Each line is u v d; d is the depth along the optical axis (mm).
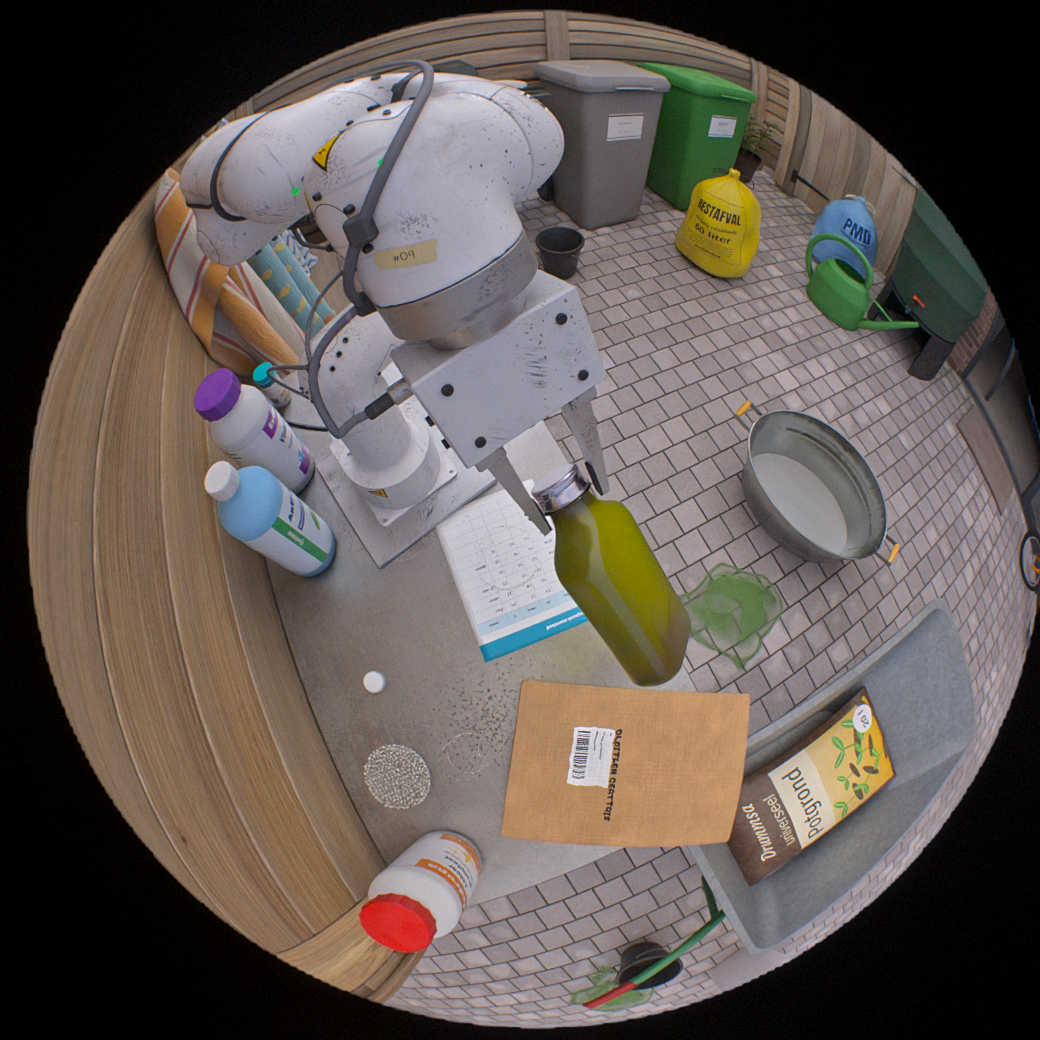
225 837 256
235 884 216
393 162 123
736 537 1551
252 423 523
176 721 291
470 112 135
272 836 324
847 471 1473
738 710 548
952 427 1701
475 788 529
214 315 640
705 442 1683
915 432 1688
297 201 176
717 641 1428
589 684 573
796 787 878
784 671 1377
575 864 487
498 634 600
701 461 1660
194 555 451
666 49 1402
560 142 172
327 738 553
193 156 157
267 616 582
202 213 229
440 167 137
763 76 1505
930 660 846
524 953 1051
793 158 2085
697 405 1741
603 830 500
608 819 505
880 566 1481
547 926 1099
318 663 590
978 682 1239
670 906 1104
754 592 1478
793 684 1359
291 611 617
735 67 1522
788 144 2003
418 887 326
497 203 163
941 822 958
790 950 881
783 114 1790
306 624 610
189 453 518
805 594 1465
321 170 129
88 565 246
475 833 507
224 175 151
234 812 294
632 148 1693
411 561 638
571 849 495
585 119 1475
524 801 515
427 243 155
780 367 1808
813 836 827
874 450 1662
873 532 1367
